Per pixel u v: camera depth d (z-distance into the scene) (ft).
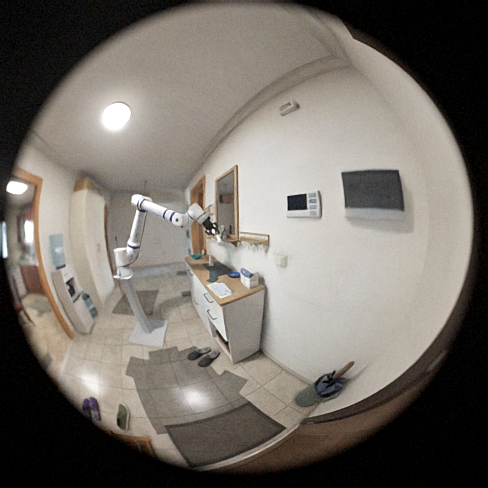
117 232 8.709
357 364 0.668
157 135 3.187
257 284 2.894
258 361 2.719
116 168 4.160
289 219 2.298
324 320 1.641
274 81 1.336
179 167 6.901
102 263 4.494
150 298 5.869
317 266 1.862
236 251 3.986
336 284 1.548
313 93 1.047
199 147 4.975
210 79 1.260
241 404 1.019
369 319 0.908
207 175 5.749
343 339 1.201
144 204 2.807
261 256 3.045
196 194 8.827
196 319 4.903
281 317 2.550
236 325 2.513
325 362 1.320
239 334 2.603
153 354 2.264
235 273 3.665
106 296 3.931
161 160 5.393
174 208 12.426
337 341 1.291
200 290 3.619
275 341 2.692
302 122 1.584
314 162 1.672
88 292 2.615
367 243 1.137
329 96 0.838
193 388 1.412
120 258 2.739
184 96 1.697
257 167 2.850
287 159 2.114
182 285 8.201
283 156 2.175
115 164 3.733
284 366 2.261
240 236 3.635
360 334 0.950
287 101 1.511
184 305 5.895
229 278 3.395
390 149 0.483
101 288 3.646
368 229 1.115
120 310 3.805
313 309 1.874
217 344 3.525
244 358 2.877
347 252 1.415
